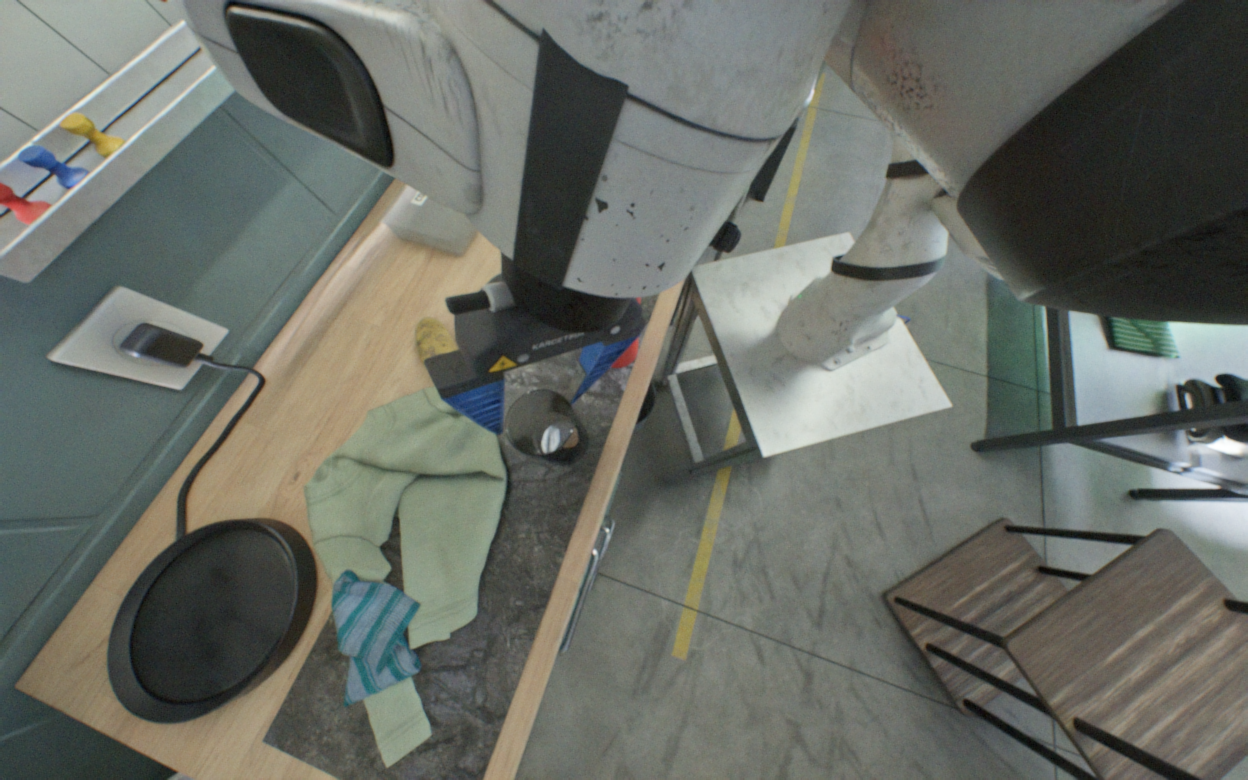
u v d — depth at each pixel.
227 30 0.062
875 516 1.173
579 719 0.997
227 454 0.372
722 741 0.979
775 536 1.154
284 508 0.354
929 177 0.323
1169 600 0.756
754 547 1.143
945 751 0.970
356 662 0.303
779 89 0.055
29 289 0.257
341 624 0.296
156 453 0.354
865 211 1.608
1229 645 0.729
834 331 0.523
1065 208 0.060
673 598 1.096
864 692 1.015
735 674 1.030
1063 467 1.223
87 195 0.229
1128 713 0.692
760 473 1.221
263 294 0.398
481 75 0.054
